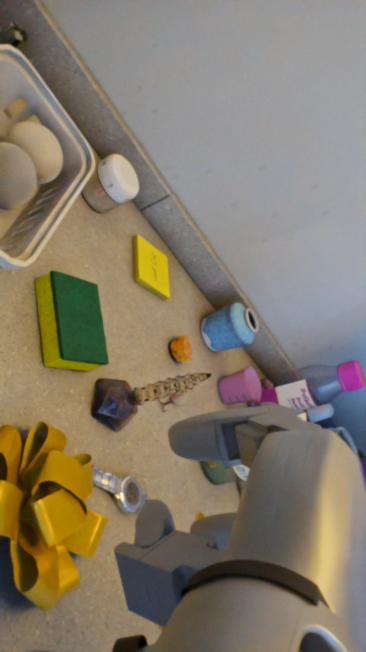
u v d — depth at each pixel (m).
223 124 0.728
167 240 0.858
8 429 0.445
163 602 0.191
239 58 0.665
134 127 0.749
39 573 0.395
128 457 0.612
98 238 0.700
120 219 0.765
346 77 0.663
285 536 0.159
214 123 0.729
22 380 0.509
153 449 0.659
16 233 0.566
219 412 0.269
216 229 0.853
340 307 0.935
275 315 0.970
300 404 0.903
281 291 0.927
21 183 0.506
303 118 0.707
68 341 0.536
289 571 0.143
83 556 0.507
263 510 0.170
